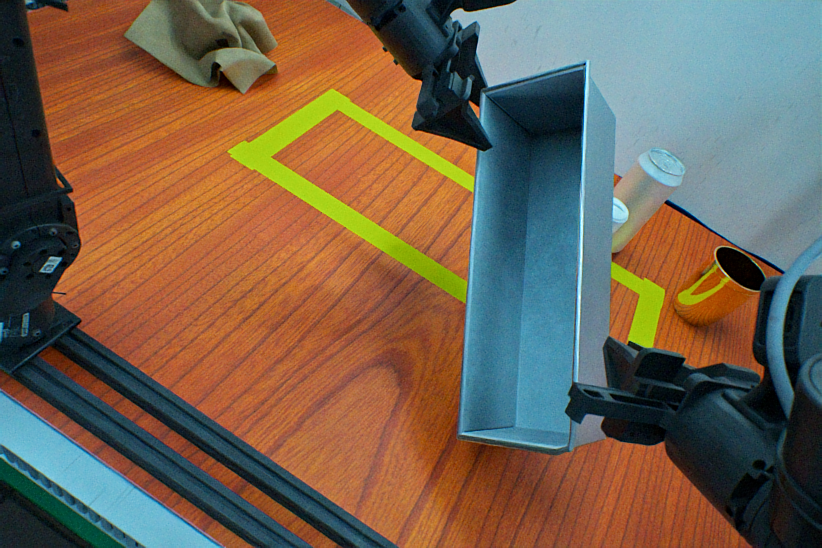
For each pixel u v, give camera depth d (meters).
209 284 0.602
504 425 0.582
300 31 0.976
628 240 0.844
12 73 0.315
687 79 0.885
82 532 0.981
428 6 0.489
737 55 0.841
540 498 0.571
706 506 0.632
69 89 0.713
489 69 1.017
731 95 0.882
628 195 0.790
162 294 0.576
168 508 0.460
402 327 0.650
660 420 0.322
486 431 0.543
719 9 0.816
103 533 0.990
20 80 0.321
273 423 0.530
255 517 0.456
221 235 0.647
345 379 0.584
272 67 0.840
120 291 0.563
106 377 0.493
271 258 0.650
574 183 0.607
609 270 0.562
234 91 0.817
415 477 0.542
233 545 0.457
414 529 0.511
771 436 0.281
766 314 0.288
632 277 0.848
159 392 0.493
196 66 0.820
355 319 0.635
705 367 0.360
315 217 0.713
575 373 0.468
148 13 0.769
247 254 0.643
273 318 0.601
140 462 0.465
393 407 0.582
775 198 0.932
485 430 0.550
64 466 0.456
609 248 0.563
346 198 0.753
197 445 0.492
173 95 0.769
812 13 0.781
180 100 0.767
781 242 0.977
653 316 0.807
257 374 0.556
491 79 1.028
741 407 0.298
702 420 0.305
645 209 0.791
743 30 0.817
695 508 0.625
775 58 0.830
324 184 0.756
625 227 0.818
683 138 0.947
